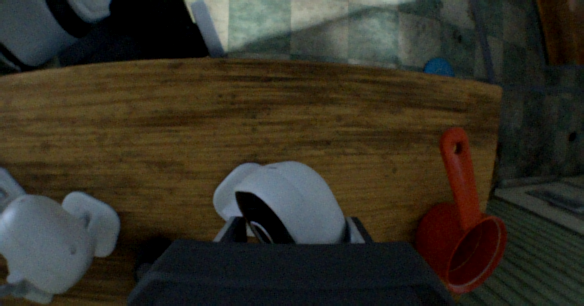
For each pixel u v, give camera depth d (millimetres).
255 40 954
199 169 229
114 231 220
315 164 247
